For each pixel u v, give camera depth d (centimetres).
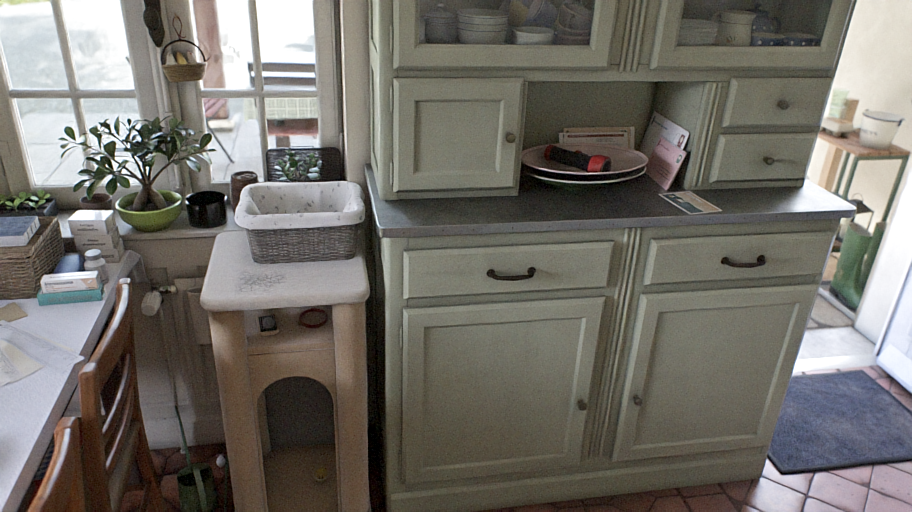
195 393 232.7
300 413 236.8
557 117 216.4
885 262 315.4
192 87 208.9
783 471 245.9
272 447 241.1
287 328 194.8
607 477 228.6
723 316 206.5
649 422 220.4
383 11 165.6
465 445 210.4
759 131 199.2
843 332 331.4
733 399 222.7
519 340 196.5
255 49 208.0
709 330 207.9
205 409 236.8
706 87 190.6
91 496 154.0
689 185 202.9
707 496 234.9
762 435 231.8
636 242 190.2
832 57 190.7
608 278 192.6
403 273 180.9
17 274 177.3
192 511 216.3
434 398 200.1
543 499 227.7
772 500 234.6
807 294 207.7
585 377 206.2
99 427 147.8
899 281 308.4
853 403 282.1
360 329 186.7
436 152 182.4
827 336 327.8
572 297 194.5
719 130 196.6
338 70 215.9
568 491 228.2
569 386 207.6
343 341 186.7
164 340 221.6
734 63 186.1
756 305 206.1
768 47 186.6
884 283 316.6
